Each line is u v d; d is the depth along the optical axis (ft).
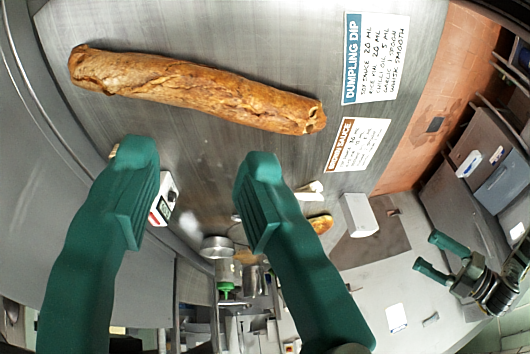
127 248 0.193
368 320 4.872
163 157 0.984
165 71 0.540
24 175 0.383
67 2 0.279
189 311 11.873
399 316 4.745
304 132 0.899
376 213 7.325
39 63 0.375
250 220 0.272
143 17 0.461
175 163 1.032
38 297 0.308
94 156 0.846
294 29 0.592
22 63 0.274
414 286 5.308
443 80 3.680
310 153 1.105
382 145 1.120
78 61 0.411
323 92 0.812
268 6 0.520
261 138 0.979
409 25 0.556
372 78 0.759
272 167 0.290
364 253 6.363
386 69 0.723
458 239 4.908
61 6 0.275
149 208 0.244
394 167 6.421
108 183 0.188
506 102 3.612
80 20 0.366
